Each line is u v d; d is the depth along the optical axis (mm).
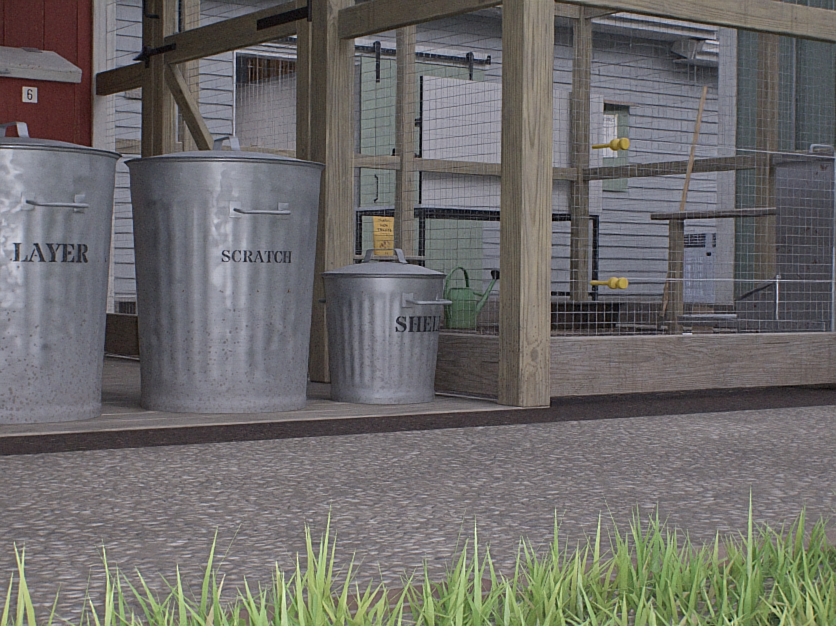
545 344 3480
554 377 3538
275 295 3234
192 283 3188
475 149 9532
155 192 3211
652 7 3690
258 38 4432
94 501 1972
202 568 1527
